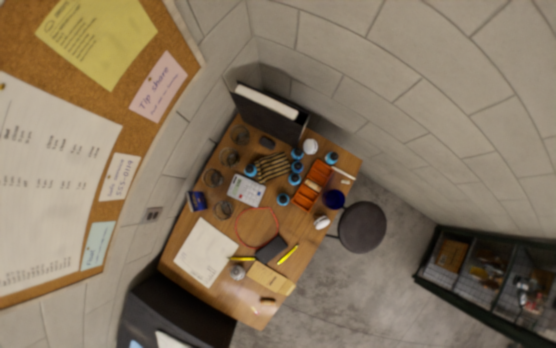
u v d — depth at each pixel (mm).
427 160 805
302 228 853
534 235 455
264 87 1089
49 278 209
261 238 850
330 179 874
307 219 857
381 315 1487
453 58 308
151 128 441
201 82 562
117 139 345
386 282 1525
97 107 256
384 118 747
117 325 616
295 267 836
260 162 863
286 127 677
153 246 777
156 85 377
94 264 383
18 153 119
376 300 1508
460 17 205
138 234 616
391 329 1463
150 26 262
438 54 333
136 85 323
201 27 405
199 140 762
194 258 835
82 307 351
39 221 184
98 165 317
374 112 753
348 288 1527
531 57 117
